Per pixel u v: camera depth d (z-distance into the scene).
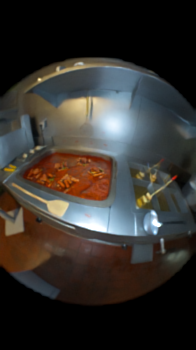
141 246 0.363
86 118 0.444
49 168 0.463
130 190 0.300
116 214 0.224
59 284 0.274
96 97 0.343
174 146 0.384
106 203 0.250
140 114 0.352
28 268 0.305
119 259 0.583
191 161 0.352
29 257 0.434
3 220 0.638
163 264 0.348
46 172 0.431
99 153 0.554
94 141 0.585
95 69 0.087
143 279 0.282
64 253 0.614
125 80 0.136
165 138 0.386
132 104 0.319
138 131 0.446
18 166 0.391
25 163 0.432
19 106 0.356
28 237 0.637
